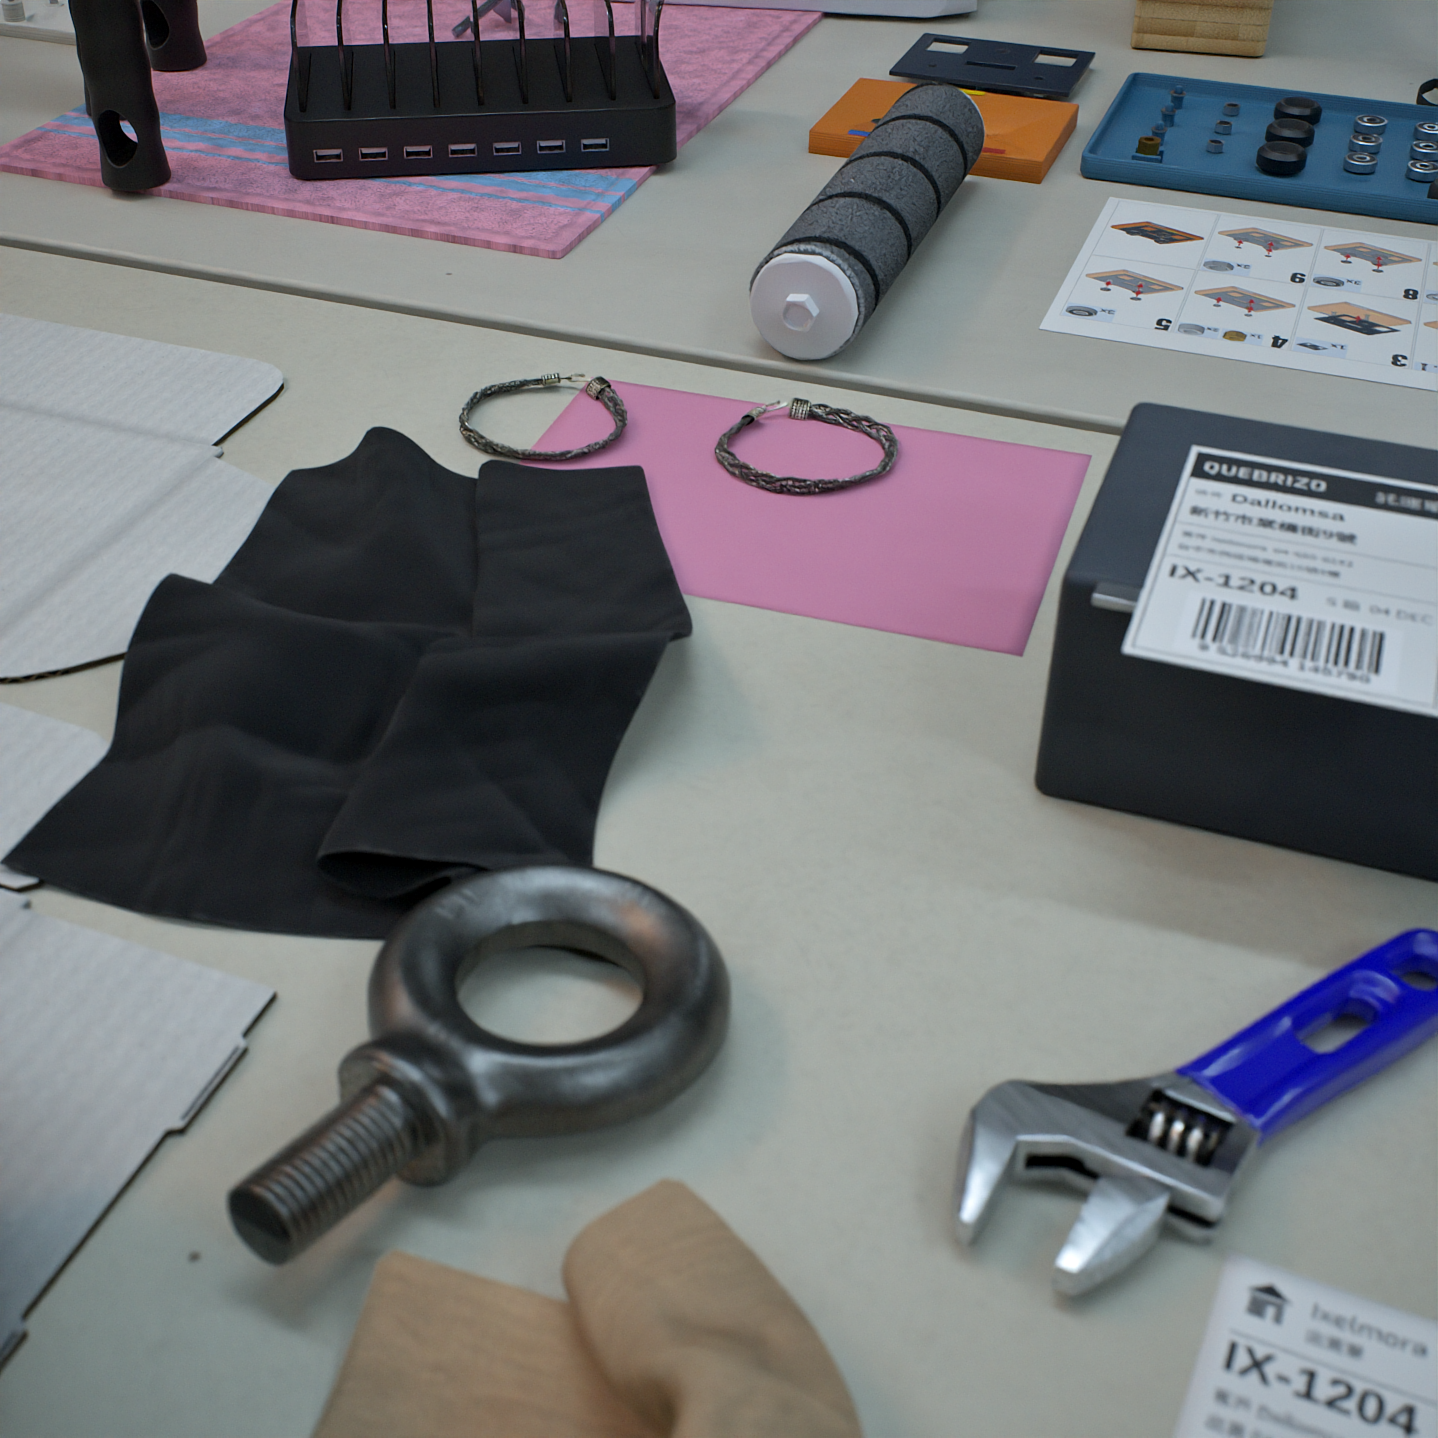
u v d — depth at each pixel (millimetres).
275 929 493
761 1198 425
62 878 506
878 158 820
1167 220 891
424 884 508
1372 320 803
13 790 536
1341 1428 379
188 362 757
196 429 711
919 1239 416
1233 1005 475
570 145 919
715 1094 450
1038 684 587
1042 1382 388
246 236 869
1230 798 519
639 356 771
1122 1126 423
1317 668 461
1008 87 1020
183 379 744
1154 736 516
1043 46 1074
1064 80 1026
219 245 860
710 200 908
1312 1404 384
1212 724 507
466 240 860
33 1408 381
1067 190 922
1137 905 505
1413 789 497
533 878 478
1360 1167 433
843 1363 391
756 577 635
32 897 504
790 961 487
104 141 895
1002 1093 431
